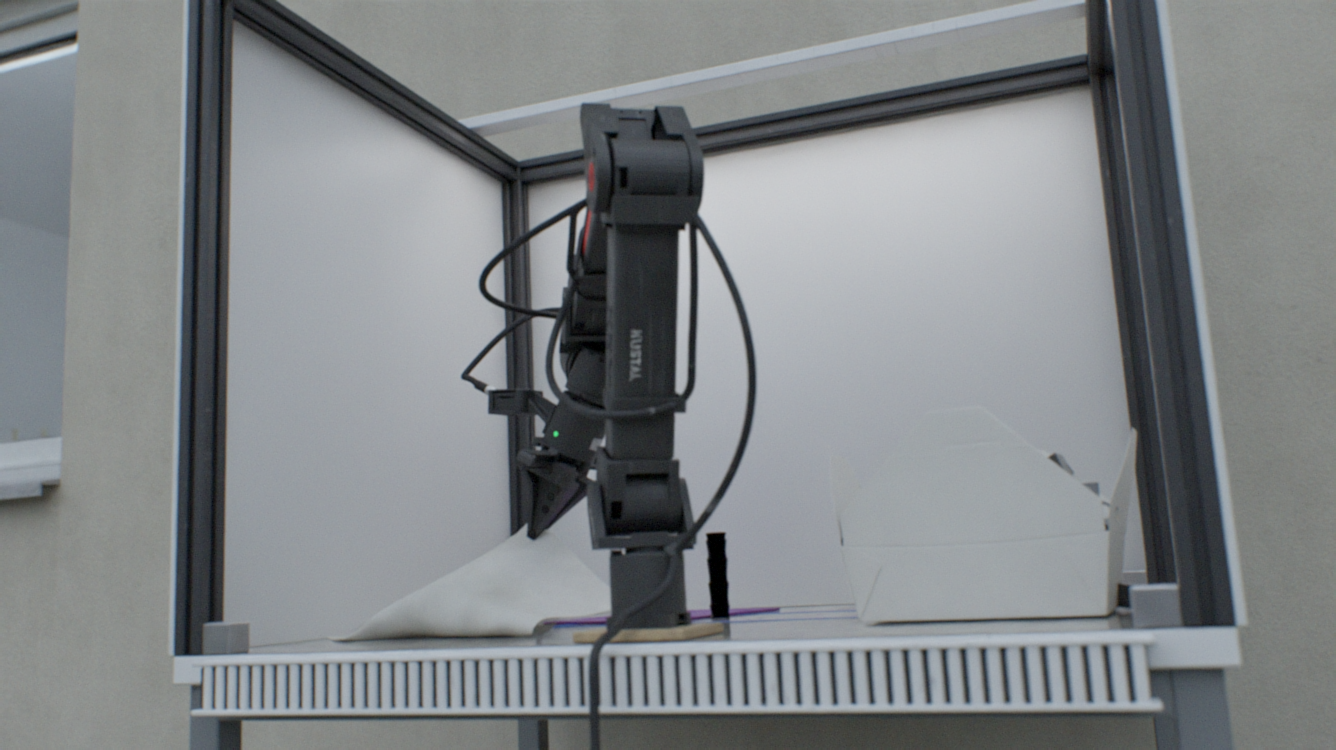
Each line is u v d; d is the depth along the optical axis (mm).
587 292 1089
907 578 951
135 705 1934
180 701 1901
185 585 1017
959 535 933
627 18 1767
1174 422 750
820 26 1648
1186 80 1454
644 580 896
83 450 2058
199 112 1096
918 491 947
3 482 2212
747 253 1571
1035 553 908
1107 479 1369
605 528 929
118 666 1960
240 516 1107
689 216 885
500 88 1836
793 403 1519
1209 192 1426
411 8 1924
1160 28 789
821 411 1504
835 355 1508
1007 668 740
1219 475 737
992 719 1434
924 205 1494
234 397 1116
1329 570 1322
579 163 1649
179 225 1077
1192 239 762
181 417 1044
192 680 998
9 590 2077
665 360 916
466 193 1591
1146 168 779
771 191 1572
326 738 1787
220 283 1074
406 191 1446
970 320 1452
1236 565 726
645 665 826
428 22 1907
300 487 1195
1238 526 1363
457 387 1514
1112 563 918
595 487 936
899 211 1505
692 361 908
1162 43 787
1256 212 1403
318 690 917
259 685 938
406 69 1910
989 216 1462
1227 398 1386
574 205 981
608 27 1778
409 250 1439
